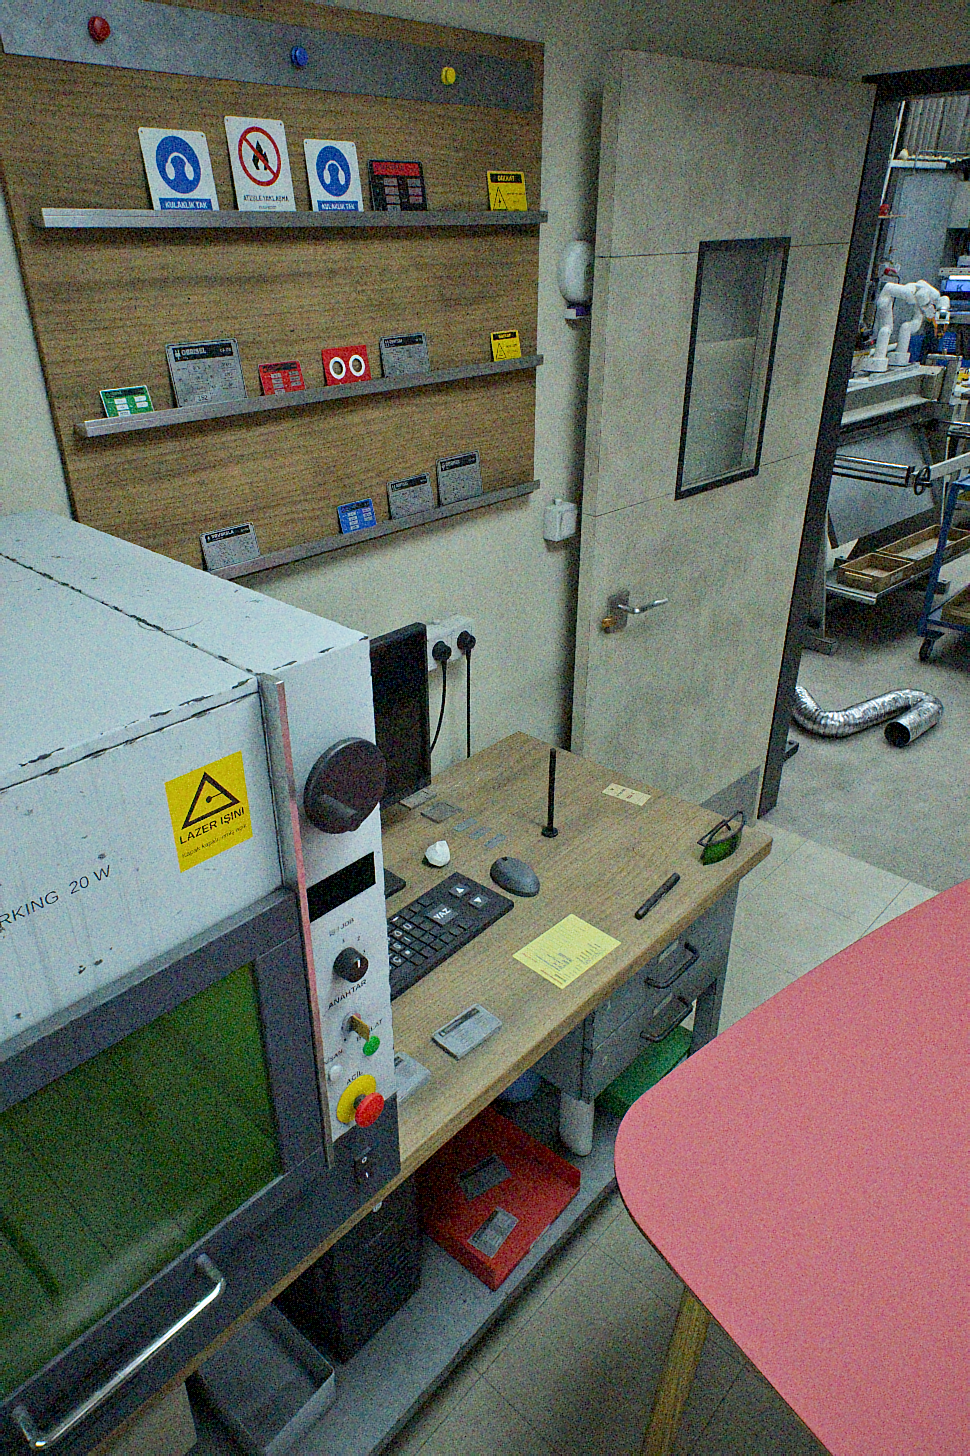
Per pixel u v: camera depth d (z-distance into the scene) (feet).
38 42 3.785
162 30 4.093
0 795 2.127
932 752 12.162
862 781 11.548
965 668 14.392
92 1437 3.021
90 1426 2.988
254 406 4.829
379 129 4.997
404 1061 4.375
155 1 4.048
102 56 3.959
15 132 3.822
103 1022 2.451
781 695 10.166
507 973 4.947
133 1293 2.874
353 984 3.261
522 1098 6.733
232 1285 3.295
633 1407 5.545
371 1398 5.100
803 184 7.276
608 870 5.722
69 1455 2.970
